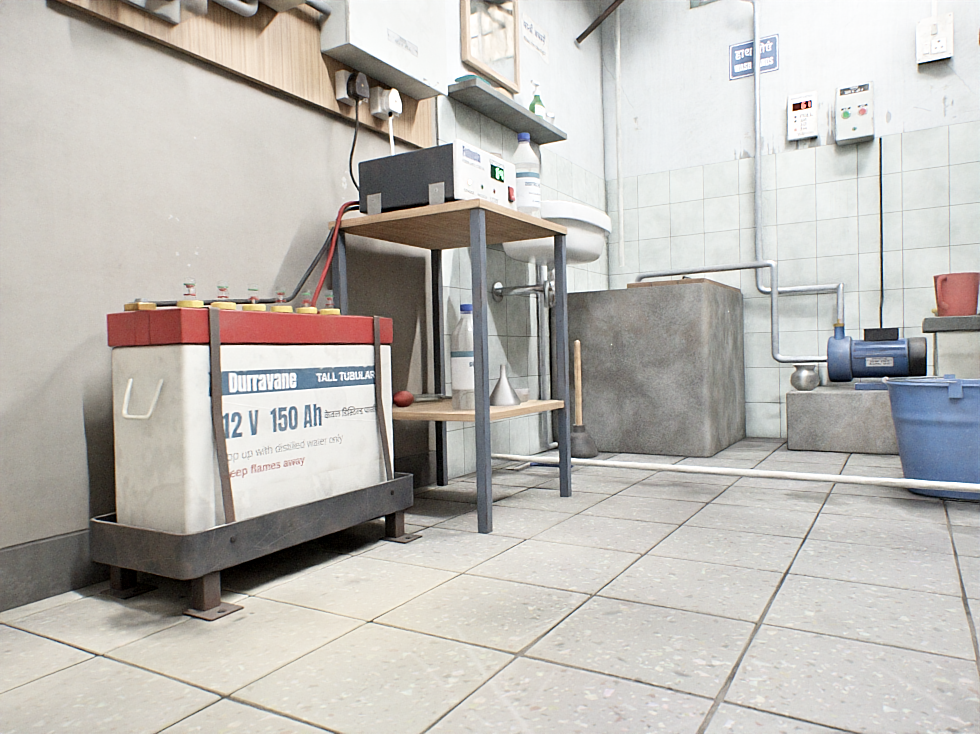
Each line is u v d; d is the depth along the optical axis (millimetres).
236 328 1161
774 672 840
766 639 934
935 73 2680
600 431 2686
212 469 1121
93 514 1241
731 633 957
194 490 1093
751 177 3012
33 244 1164
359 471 1419
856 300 2821
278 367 1241
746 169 3021
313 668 880
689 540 1422
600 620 1012
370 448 1449
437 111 2154
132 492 1154
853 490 1878
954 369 1974
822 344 2887
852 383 2835
